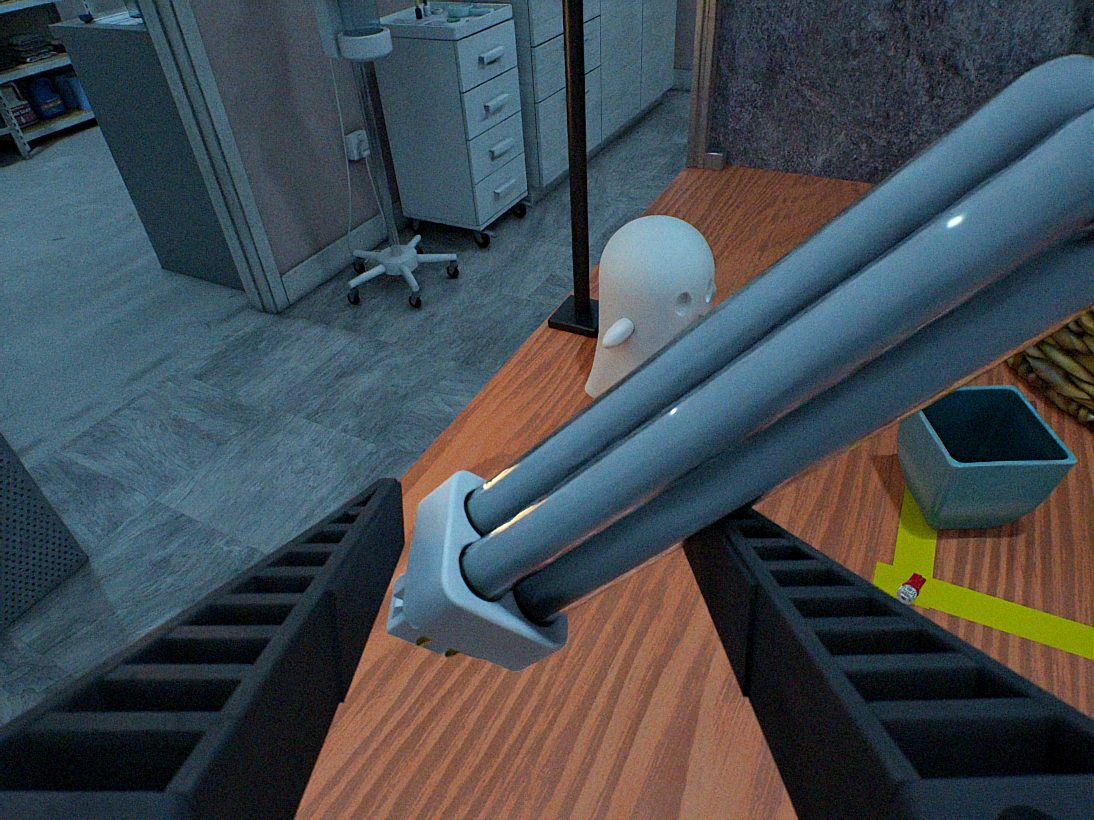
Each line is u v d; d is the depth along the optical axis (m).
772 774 0.413
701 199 1.045
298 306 2.563
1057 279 0.093
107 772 0.073
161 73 2.181
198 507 1.800
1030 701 0.075
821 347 0.100
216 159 2.182
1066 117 0.091
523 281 2.611
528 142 2.936
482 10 2.538
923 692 0.082
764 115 1.071
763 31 1.003
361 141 2.627
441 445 0.654
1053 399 0.644
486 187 2.707
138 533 1.741
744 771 0.415
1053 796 0.061
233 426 2.047
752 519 0.128
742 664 0.109
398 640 0.497
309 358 2.298
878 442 0.625
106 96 2.379
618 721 0.443
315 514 1.759
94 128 4.473
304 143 2.445
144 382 2.245
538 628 0.146
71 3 4.532
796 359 0.101
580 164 0.683
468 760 0.429
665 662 0.473
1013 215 0.086
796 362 0.102
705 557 0.133
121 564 1.667
